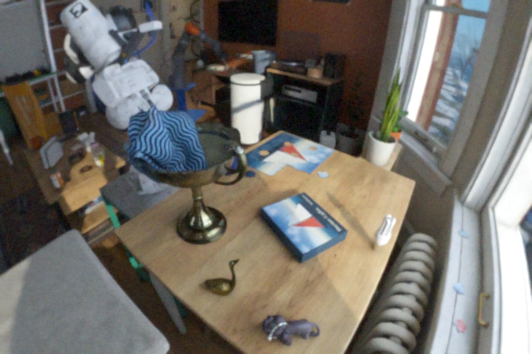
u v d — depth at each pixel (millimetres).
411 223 1564
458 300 638
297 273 634
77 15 406
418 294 793
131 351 225
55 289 265
